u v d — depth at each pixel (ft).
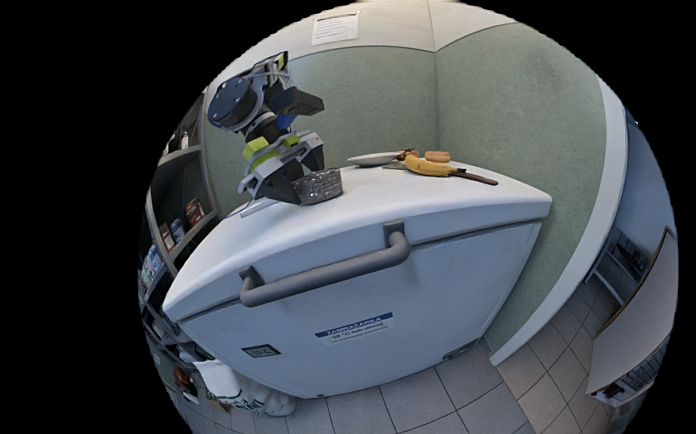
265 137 0.398
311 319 0.807
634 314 0.860
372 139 1.933
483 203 0.711
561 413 1.288
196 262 0.453
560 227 1.025
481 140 1.483
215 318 0.497
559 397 1.570
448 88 1.391
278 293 0.423
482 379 2.288
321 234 0.535
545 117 0.648
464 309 1.418
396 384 2.354
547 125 0.685
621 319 1.284
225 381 0.786
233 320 0.574
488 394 2.062
